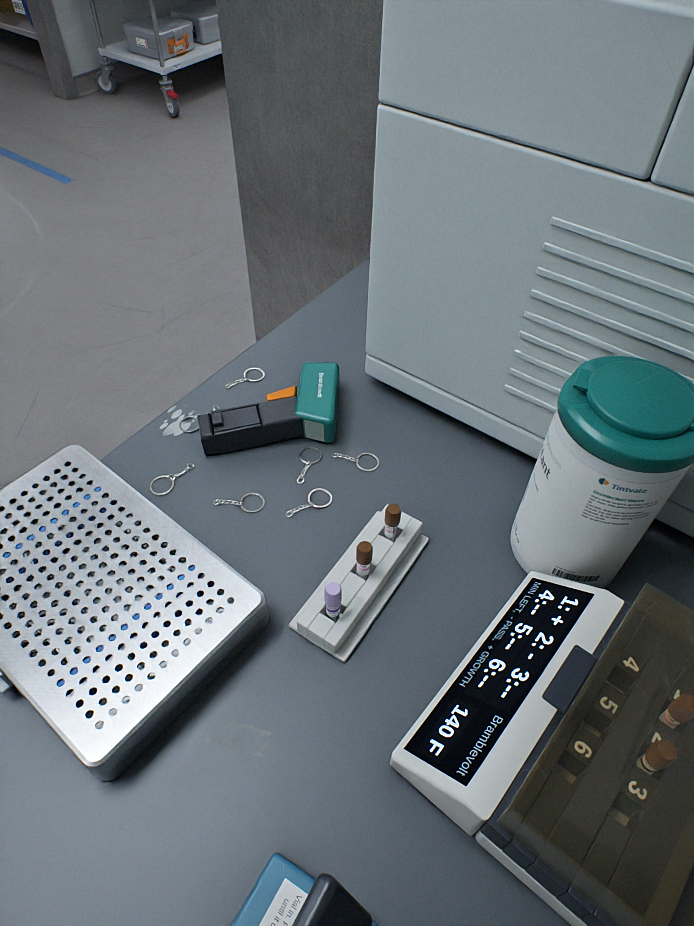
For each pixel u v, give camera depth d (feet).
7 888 1.393
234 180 9.853
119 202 9.354
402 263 1.984
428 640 1.790
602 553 1.706
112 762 1.474
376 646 1.776
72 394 6.661
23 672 1.578
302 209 4.613
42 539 1.837
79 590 1.730
